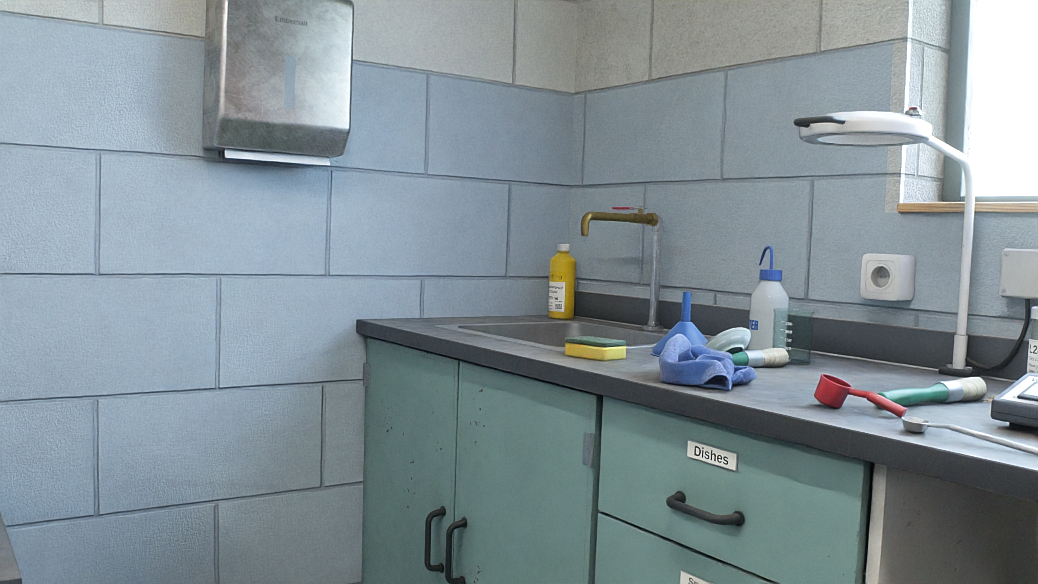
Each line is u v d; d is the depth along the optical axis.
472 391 1.757
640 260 2.248
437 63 2.215
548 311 2.355
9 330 1.721
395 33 2.144
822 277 1.806
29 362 1.745
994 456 0.917
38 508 1.772
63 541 1.803
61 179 1.755
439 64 2.218
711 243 2.052
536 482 1.584
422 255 2.230
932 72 1.698
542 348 1.706
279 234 2.019
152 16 1.829
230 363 1.977
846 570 1.067
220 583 1.997
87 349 1.806
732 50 1.995
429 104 2.210
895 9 1.663
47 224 1.746
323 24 1.903
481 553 1.734
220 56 1.793
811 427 1.081
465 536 1.782
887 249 1.685
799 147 1.849
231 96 1.804
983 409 1.197
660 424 1.330
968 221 1.504
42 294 1.750
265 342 2.019
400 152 2.175
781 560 1.148
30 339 1.744
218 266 1.946
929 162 1.712
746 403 1.187
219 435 1.974
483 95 2.296
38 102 1.720
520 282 2.404
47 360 1.764
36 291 1.744
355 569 2.187
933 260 1.608
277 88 1.857
